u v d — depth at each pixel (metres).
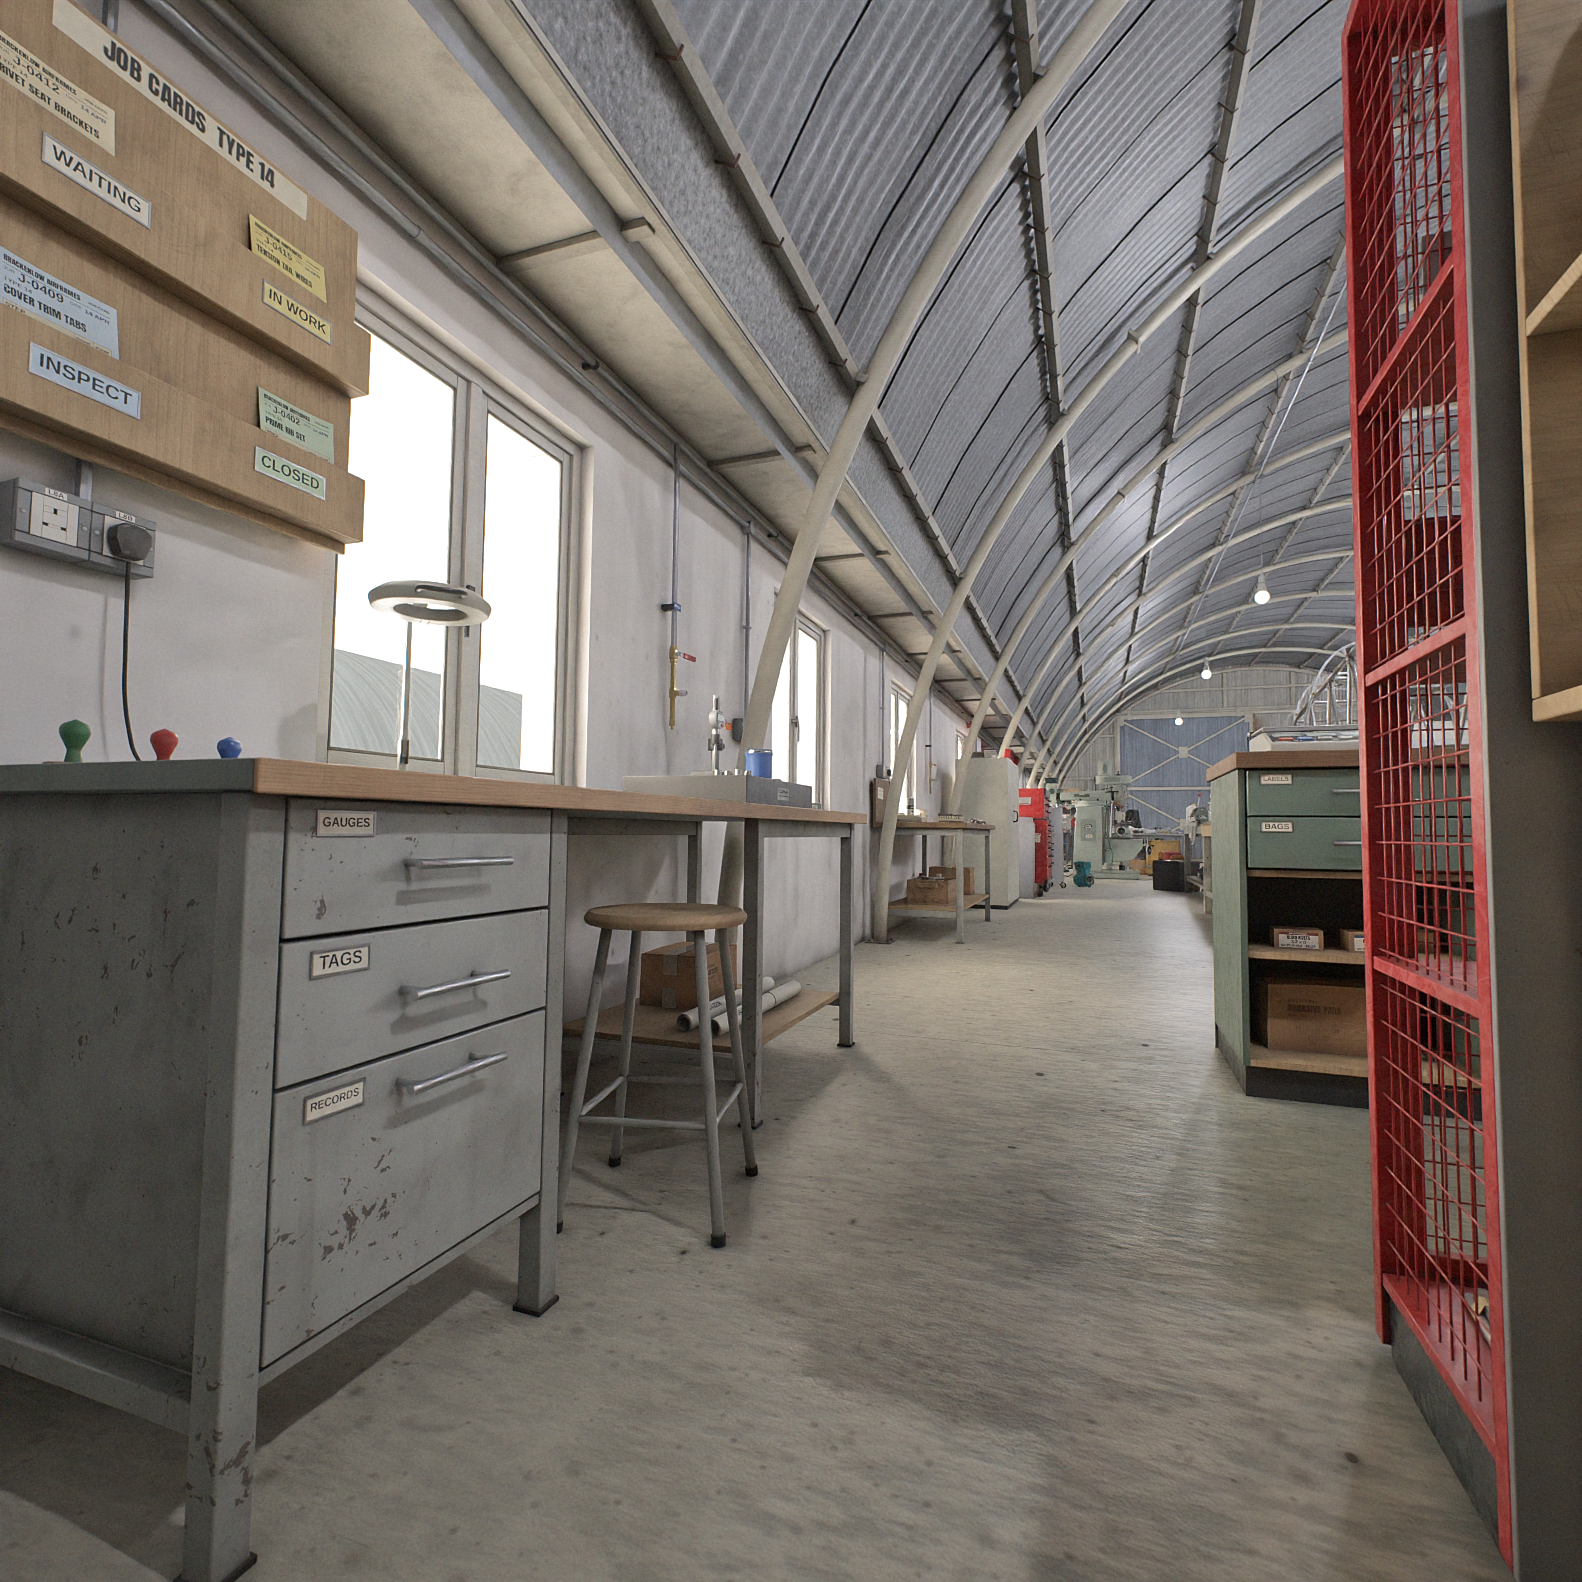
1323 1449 0.968
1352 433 1.228
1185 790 22.409
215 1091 0.799
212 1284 0.786
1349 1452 0.964
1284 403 8.020
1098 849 13.706
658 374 2.634
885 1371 1.097
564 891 1.282
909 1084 2.349
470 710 2.097
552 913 1.253
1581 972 0.781
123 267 1.258
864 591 4.974
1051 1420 1.009
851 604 5.060
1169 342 5.757
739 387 2.652
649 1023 2.295
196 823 0.882
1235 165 4.444
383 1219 0.953
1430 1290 1.095
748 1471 0.924
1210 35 3.542
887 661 6.142
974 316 3.756
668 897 2.967
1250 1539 0.843
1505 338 0.829
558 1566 0.803
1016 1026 3.074
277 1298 0.830
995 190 3.290
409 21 1.493
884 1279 1.323
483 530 2.168
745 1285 1.301
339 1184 0.898
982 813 7.944
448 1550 0.819
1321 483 10.477
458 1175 1.065
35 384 1.114
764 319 2.490
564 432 2.464
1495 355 0.831
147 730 1.341
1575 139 0.794
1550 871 0.793
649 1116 2.063
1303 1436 0.988
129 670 1.317
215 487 1.356
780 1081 2.364
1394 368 1.084
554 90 1.612
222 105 1.468
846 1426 0.995
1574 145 0.794
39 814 0.975
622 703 2.689
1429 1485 0.916
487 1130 1.116
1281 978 2.452
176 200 1.287
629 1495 0.889
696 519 3.203
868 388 3.012
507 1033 1.155
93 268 1.220
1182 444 7.184
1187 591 13.689
